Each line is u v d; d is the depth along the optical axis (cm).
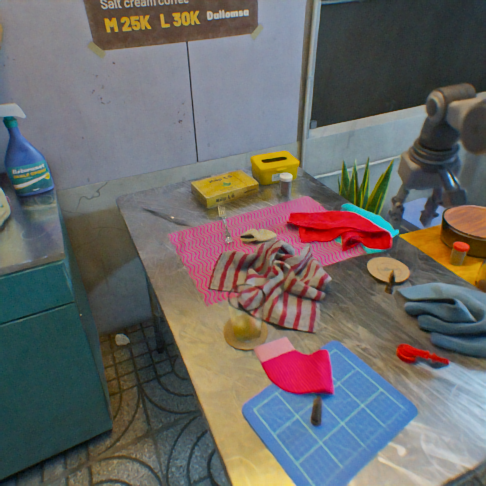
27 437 122.7
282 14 139.6
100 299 167.1
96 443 139.5
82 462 134.9
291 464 61.5
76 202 142.5
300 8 141.2
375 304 88.3
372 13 256.1
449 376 73.6
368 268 97.2
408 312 84.7
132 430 142.3
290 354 77.1
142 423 144.1
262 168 132.1
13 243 102.1
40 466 135.0
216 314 87.1
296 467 61.2
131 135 138.5
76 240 149.6
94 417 130.4
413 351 75.7
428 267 98.2
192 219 119.7
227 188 127.2
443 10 276.7
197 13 128.2
